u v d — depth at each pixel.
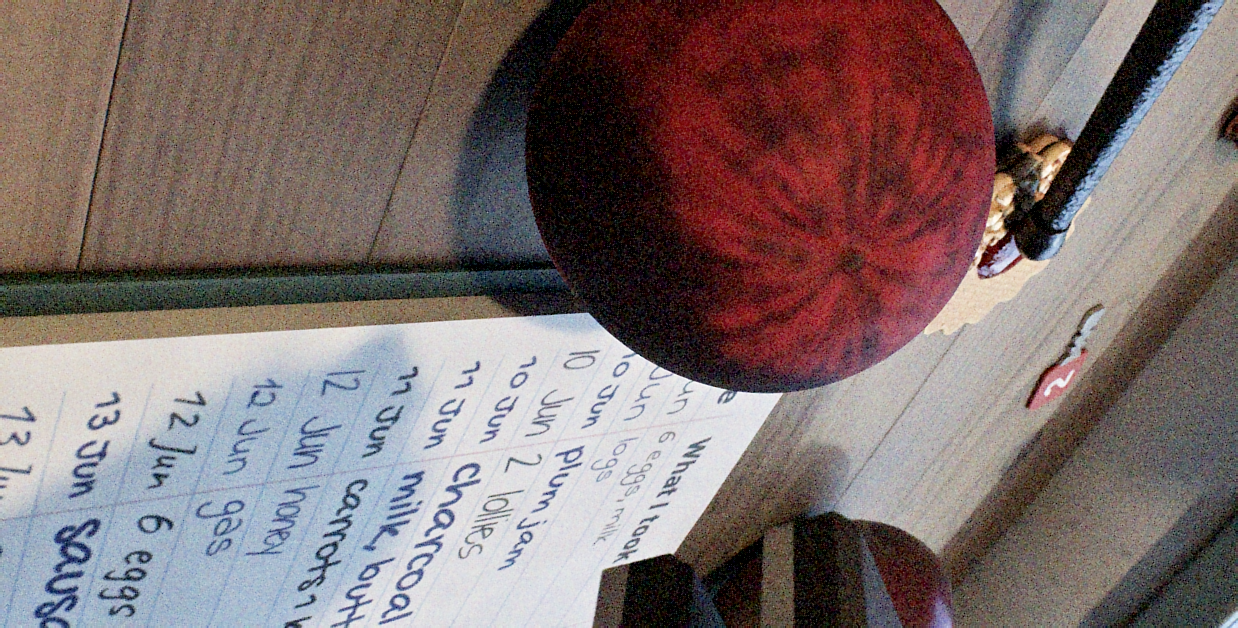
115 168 0.172
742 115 0.163
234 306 0.200
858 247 0.167
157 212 0.182
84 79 0.160
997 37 0.281
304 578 0.253
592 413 0.275
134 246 0.184
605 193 0.173
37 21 0.150
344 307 0.214
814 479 0.408
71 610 0.217
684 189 0.166
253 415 0.211
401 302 0.222
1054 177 0.305
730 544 0.406
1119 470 0.562
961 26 0.270
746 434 0.326
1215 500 0.530
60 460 0.191
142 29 0.160
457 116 0.204
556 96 0.182
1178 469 0.541
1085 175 0.290
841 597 0.112
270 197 0.193
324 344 0.210
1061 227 0.314
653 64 0.169
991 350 0.418
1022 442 0.515
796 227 0.165
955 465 0.484
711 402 0.303
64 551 0.205
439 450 0.250
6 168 0.162
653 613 0.120
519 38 0.200
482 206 0.223
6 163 0.161
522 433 0.264
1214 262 0.498
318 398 0.218
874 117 0.164
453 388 0.239
